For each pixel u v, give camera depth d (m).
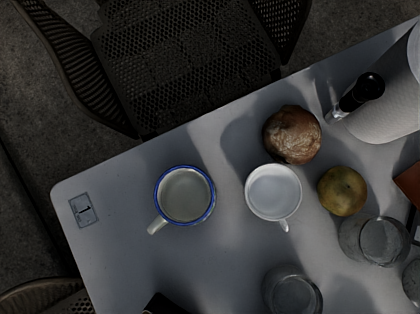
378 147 0.633
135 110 0.960
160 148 0.637
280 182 0.610
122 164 0.633
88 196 0.624
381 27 1.460
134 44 0.982
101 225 0.617
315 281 0.598
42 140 1.400
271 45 0.975
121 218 0.618
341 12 1.473
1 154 1.393
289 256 0.605
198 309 0.593
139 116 0.947
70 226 0.617
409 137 0.635
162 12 1.005
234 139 0.638
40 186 1.371
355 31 1.459
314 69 0.658
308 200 0.619
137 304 0.595
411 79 0.421
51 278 0.733
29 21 0.743
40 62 1.453
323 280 0.598
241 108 0.647
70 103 1.423
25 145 1.398
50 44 0.764
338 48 1.448
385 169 0.627
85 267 0.606
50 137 1.402
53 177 1.376
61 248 1.333
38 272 1.320
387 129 0.545
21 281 1.316
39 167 1.383
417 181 0.587
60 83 1.437
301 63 1.439
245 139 0.638
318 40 1.454
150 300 0.546
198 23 0.991
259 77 0.960
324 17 1.470
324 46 1.450
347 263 0.602
